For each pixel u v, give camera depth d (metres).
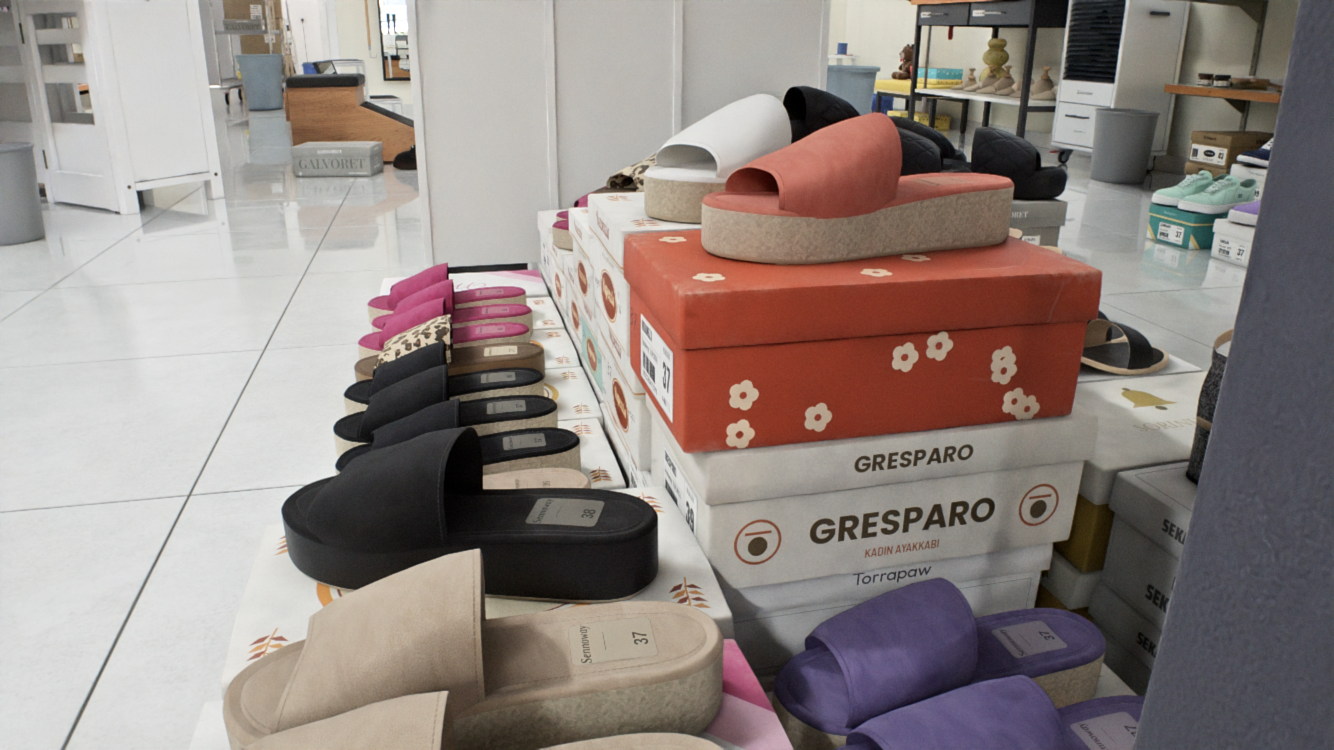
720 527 0.619
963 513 0.667
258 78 7.333
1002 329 0.621
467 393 1.105
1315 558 0.140
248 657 0.518
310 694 0.408
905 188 0.673
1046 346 0.635
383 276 2.230
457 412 0.911
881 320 0.591
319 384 1.537
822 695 0.602
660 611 0.496
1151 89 4.018
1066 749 0.494
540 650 0.467
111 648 0.863
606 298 0.853
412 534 0.559
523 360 1.212
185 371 1.592
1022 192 1.328
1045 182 1.320
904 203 0.641
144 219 2.942
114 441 1.311
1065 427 0.658
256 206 3.159
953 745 0.506
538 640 0.475
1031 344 0.631
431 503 0.554
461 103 1.842
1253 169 2.712
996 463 0.654
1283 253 0.142
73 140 3.110
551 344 1.405
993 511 0.673
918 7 5.263
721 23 1.911
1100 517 0.787
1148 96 4.026
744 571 0.636
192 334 1.791
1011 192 0.684
